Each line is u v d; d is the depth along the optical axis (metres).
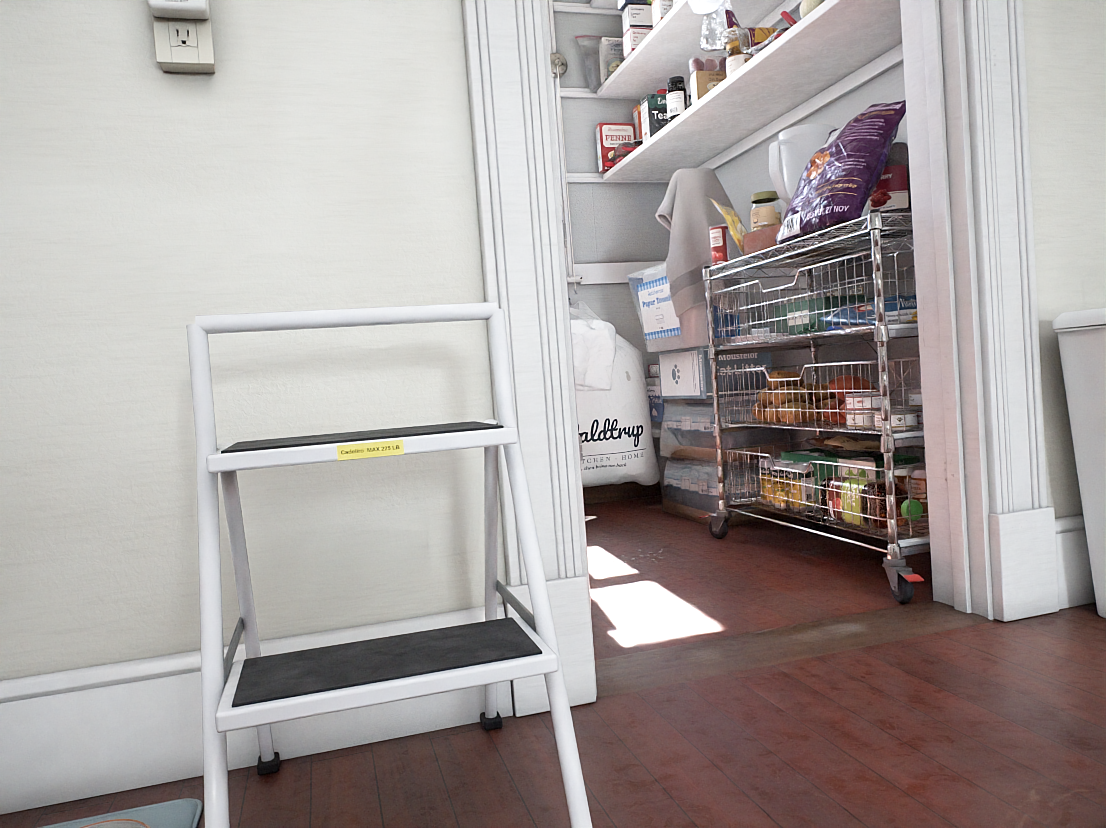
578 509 1.264
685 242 2.523
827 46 2.007
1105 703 1.118
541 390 1.227
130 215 1.078
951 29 1.463
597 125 3.166
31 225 1.045
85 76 1.059
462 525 1.213
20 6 1.037
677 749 1.077
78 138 1.058
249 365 1.124
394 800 0.998
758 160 2.725
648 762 1.047
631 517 2.847
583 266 3.194
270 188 1.127
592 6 3.171
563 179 3.159
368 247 1.166
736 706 1.199
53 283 1.054
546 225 1.221
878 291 1.629
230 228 1.113
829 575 1.887
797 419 2.118
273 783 1.066
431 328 1.194
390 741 1.168
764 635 1.491
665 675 1.331
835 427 1.903
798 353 2.595
